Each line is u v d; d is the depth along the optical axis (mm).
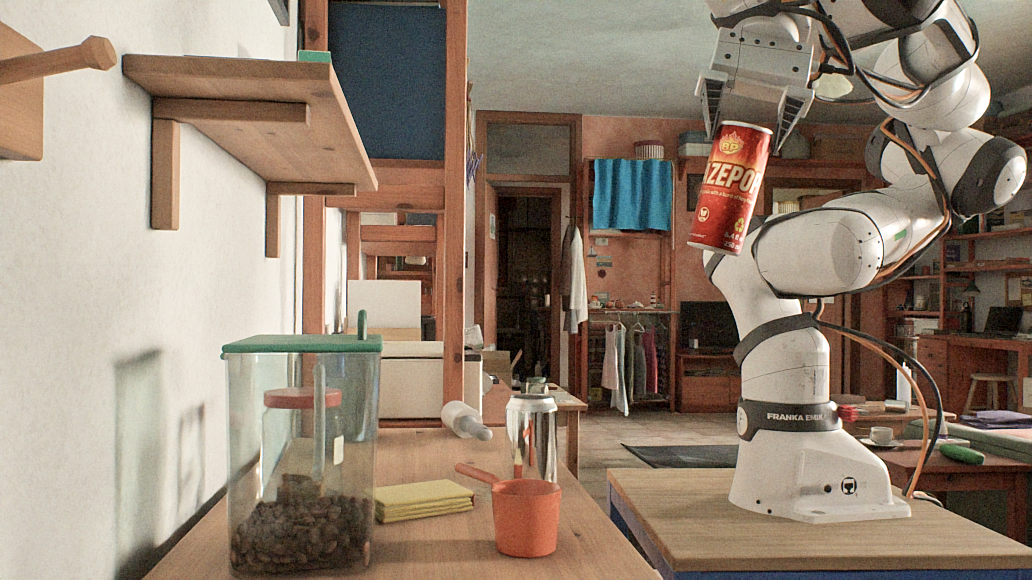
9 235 465
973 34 922
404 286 2237
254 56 1133
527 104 6794
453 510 846
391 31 1570
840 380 7592
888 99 837
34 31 493
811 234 932
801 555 814
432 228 2406
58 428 531
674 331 6877
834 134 7229
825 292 955
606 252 7146
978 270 6307
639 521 978
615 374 6348
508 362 3091
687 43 5140
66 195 539
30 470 493
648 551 932
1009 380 5825
